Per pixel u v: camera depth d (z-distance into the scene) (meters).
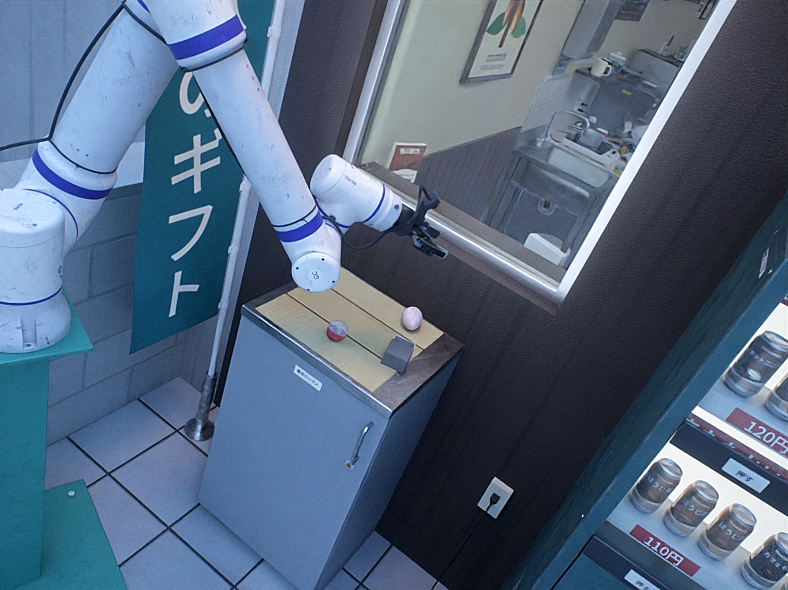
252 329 1.704
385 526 2.316
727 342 0.926
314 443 1.728
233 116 1.114
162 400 2.534
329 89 1.825
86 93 1.218
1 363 1.260
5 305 1.240
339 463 1.702
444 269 1.825
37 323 1.290
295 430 1.751
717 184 1.395
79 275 1.900
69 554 1.927
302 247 1.269
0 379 1.360
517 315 1.753
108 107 1.219
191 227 1.775
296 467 1.801
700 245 1.453
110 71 1.187
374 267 1.952
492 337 1.817
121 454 2.276
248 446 1.885
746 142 1.342
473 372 1.892
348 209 1.385
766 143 1.324
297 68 1.857
